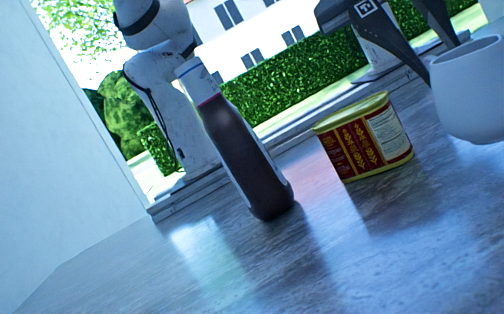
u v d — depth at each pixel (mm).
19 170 2574
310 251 428
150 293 561
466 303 254
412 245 341
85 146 3810
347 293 327
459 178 406
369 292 313
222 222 697
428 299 274
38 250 2335
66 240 2667
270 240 512
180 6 942
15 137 2733
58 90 3901
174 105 984
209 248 606
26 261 2188
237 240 575
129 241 953
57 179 2977
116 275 738
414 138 584
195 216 840
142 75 962
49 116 3408
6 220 2208
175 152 1018
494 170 385
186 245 683
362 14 440
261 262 466
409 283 299
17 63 3356
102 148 4216
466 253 297
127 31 898
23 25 3920
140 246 849
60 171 3085
